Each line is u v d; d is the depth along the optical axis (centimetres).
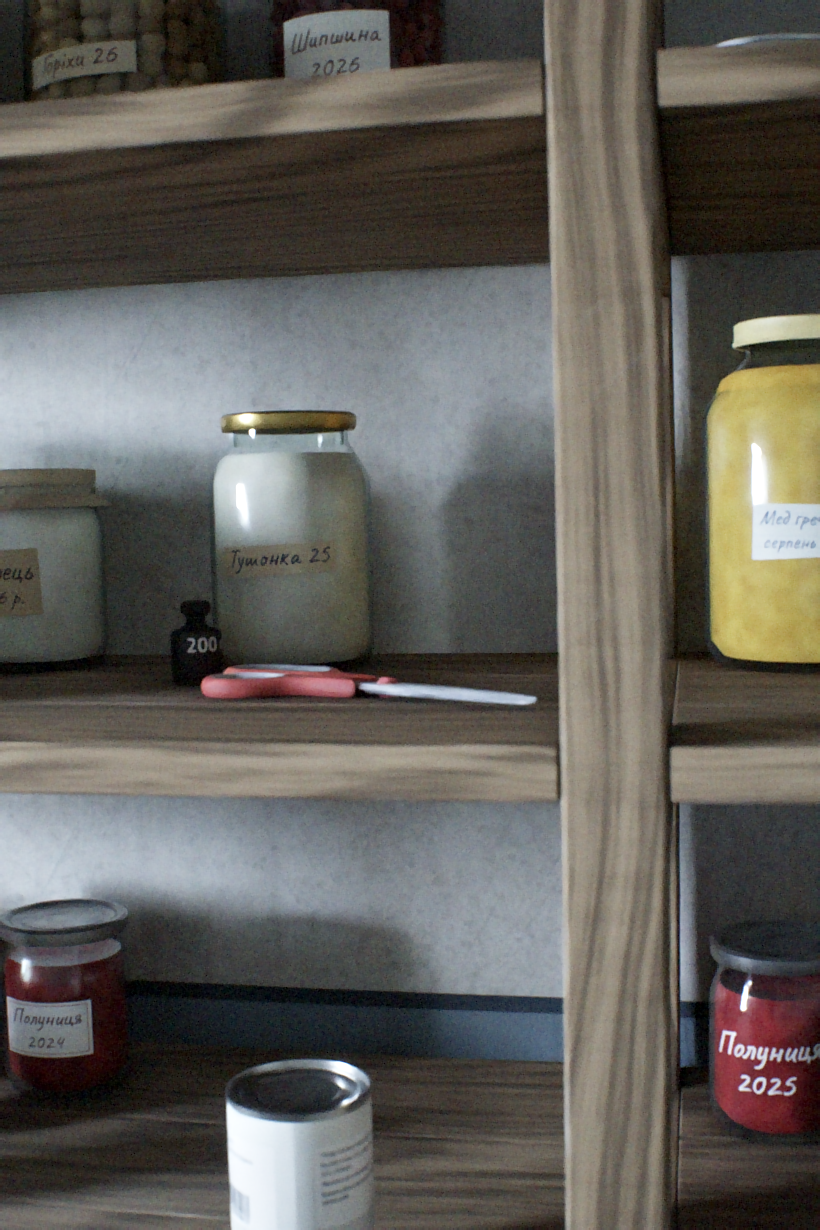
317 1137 70.5
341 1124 71.0
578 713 63.4
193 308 110.3
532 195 79.3
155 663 102.5
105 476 112.5
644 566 62.5
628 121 61.5
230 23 108.5
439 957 109.6
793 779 62.0
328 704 79.6
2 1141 93.2
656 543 62.4
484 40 105.0
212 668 89.3
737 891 105.1
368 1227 72.8
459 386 106.8
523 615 106.9
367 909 110.5
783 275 101.9
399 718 73.3
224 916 112.7
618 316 62.1
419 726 70.5
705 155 70.4
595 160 61.9
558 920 107.7
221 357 110.1
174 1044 110.4
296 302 108.8
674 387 103.9
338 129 64.3
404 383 107.6
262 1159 70.8
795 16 100.7
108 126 66.1
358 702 79.7
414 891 109.7
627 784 63.2
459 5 105.1
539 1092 99.5
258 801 111.6
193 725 72.6
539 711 74.5
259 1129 70.7
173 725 72.8
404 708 76.9
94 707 80.2
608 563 62.8
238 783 66.8
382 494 108.4
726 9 101.6
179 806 112.9
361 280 107.7
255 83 64.7
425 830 109.2
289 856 111.4
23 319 113.0
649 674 62.8
